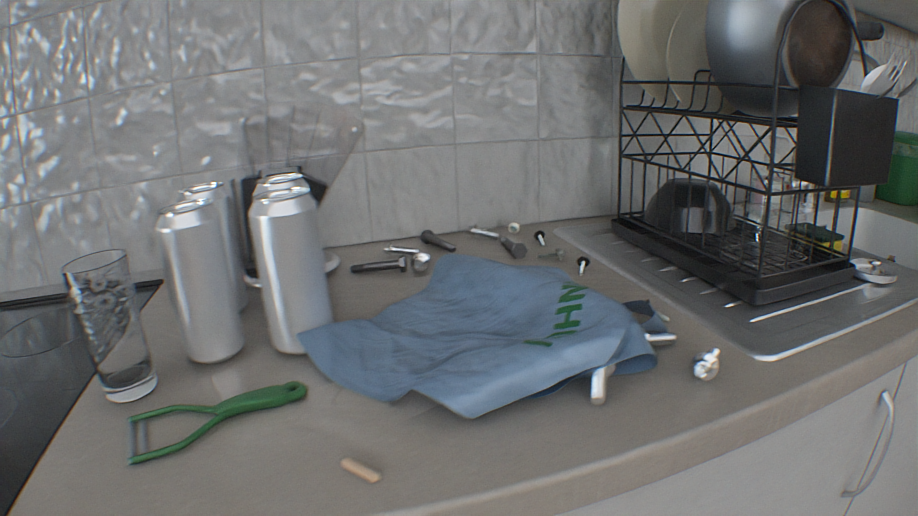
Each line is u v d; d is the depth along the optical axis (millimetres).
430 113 801
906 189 1030
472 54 793
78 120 614
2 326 543
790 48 492
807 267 570
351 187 796
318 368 452
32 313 593
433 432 363
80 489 266
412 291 629
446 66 785
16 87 555
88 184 648
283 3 674
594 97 880
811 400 394
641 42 695
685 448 347
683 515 412
